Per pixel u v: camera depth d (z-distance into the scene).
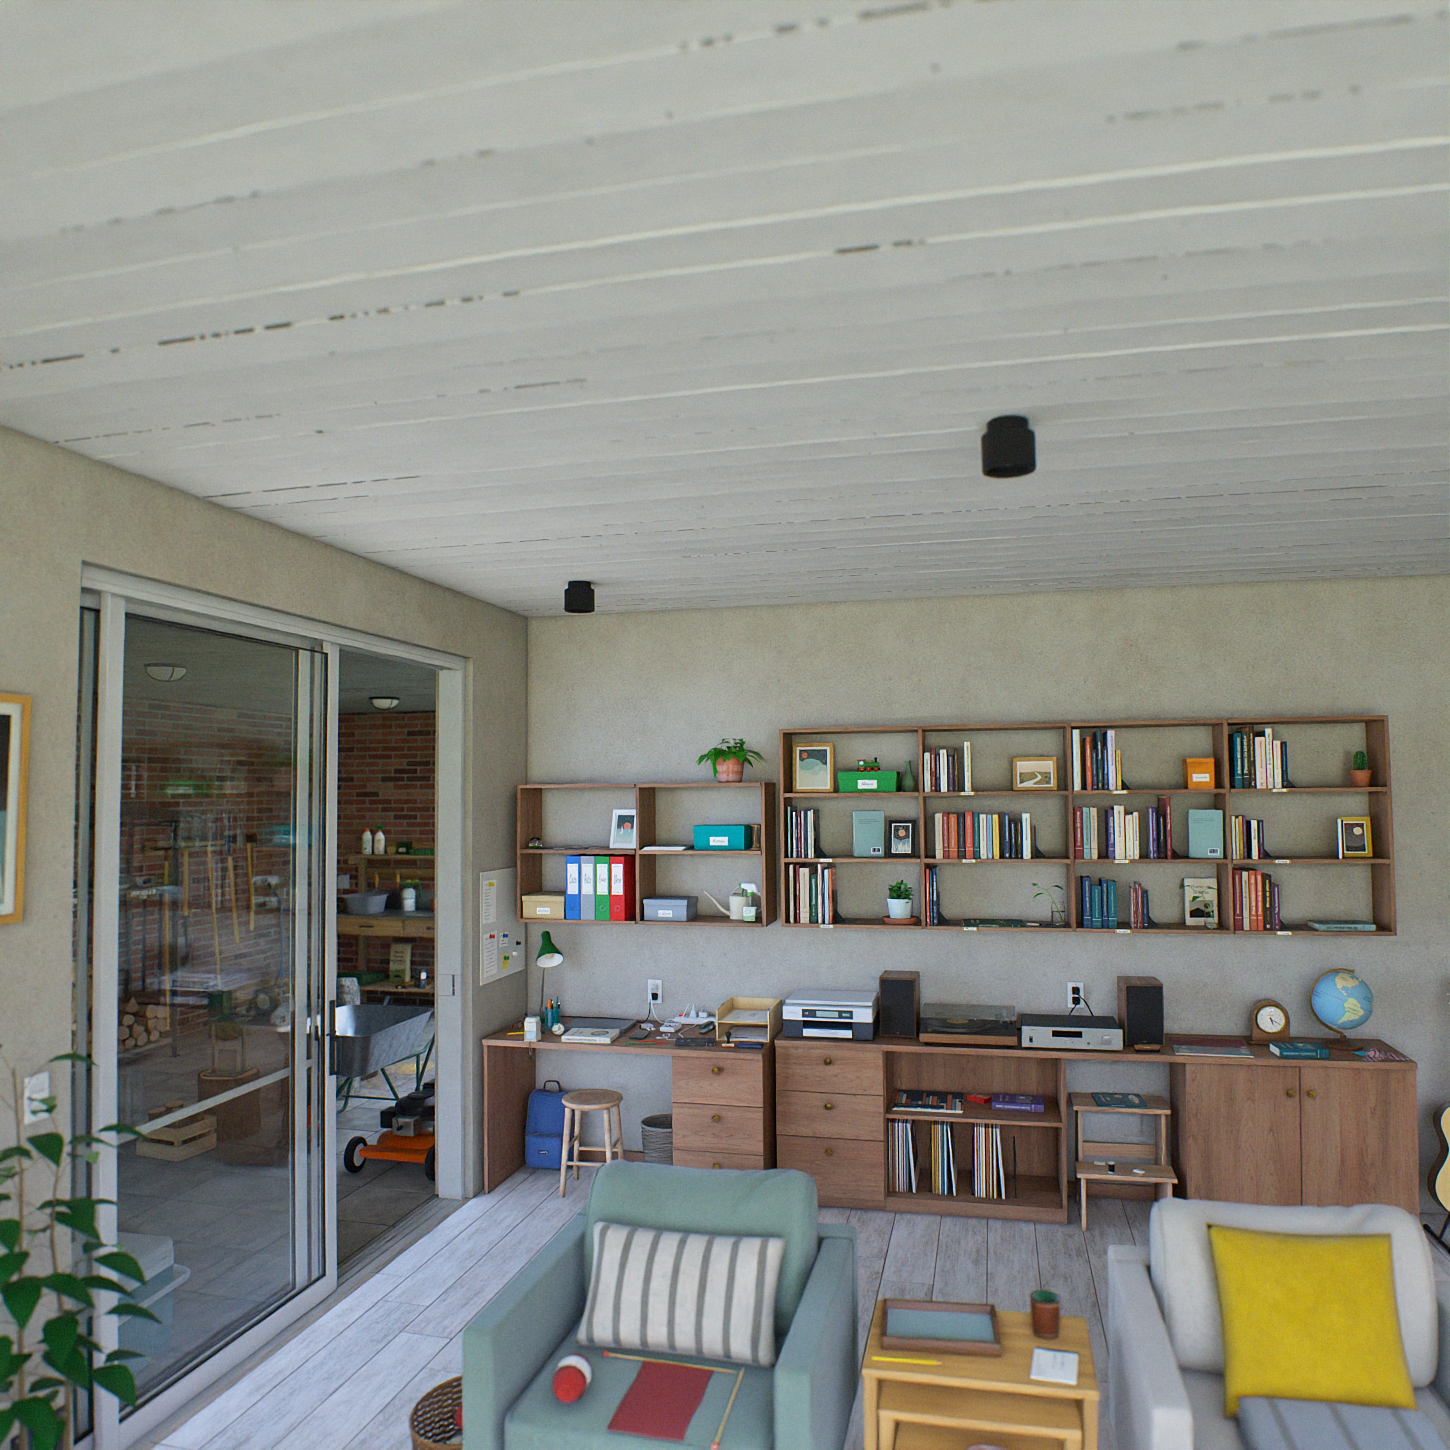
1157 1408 2.198
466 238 1.855
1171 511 3.752
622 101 1.481
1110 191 1.711
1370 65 1.391
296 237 1.834
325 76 1.414
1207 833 4.870
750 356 2.385
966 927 5.040
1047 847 5.231
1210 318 2.184
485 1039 5.231
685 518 3.815
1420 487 3.438
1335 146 1.580
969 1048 4.832
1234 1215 2.775
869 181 1.690
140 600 3.326
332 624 4.212
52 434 2.817
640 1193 3.104
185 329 2.195
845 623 5.531
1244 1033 4.970
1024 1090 5.172
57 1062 2.853
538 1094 5.592
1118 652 5.203
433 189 1.697
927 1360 2.641
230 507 3.581
